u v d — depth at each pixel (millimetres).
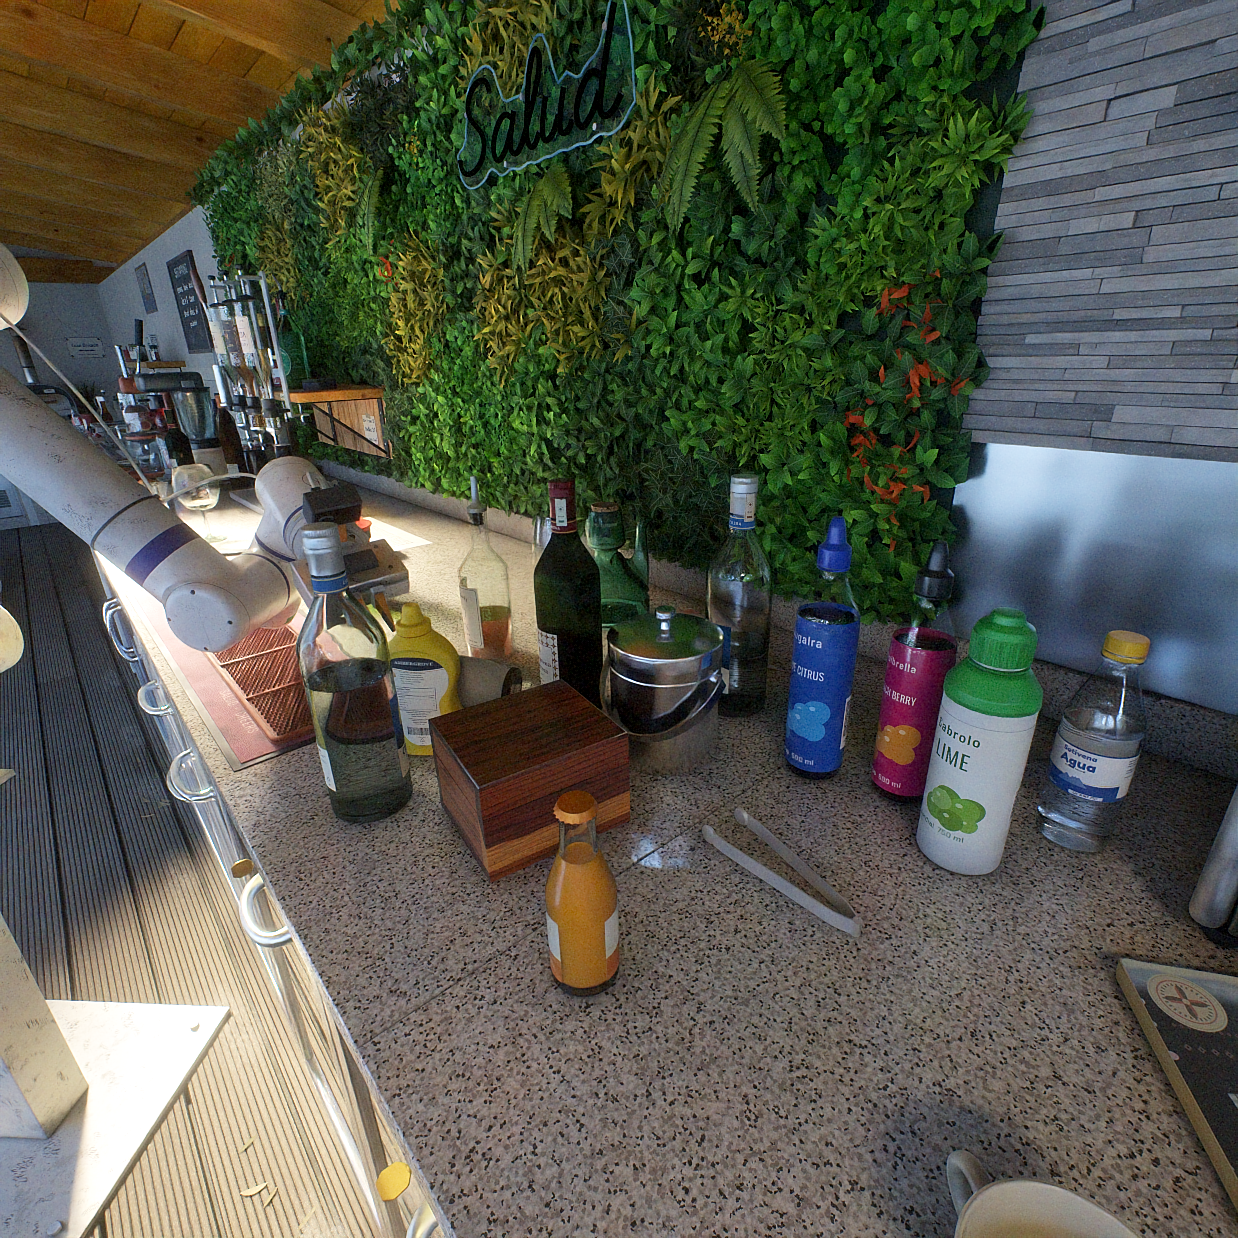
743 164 872
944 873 619
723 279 1052
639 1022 490
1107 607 791
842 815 698
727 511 1149
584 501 1424
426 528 1881
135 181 3651
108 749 2568
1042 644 856
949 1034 476
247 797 753
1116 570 774
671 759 759
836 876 619
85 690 3036
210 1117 1316
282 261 2369
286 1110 1323
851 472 942
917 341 833
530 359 1464
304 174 2073
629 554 1417
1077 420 752
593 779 651
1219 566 704
